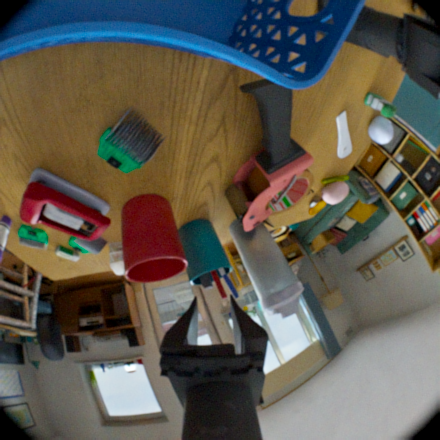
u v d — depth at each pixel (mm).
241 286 2099
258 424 56
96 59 72
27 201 91
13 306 1041
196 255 265
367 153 1645
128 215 195
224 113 166
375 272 2007
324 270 2946
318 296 2585
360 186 1639
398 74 138
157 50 90
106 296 1828
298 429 693
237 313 148
